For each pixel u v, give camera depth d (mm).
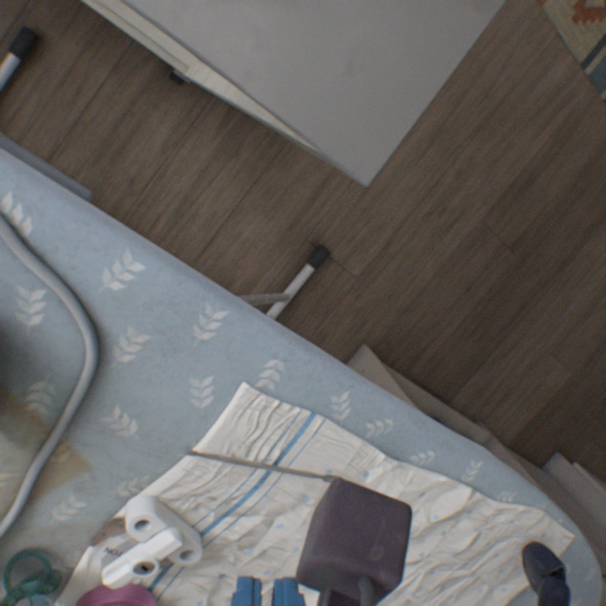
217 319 351
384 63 294
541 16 1301
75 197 309
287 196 1302
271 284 1388
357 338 1544
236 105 555
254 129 1210
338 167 335
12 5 966
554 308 1742
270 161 1253
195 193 1231
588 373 1941
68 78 1051
